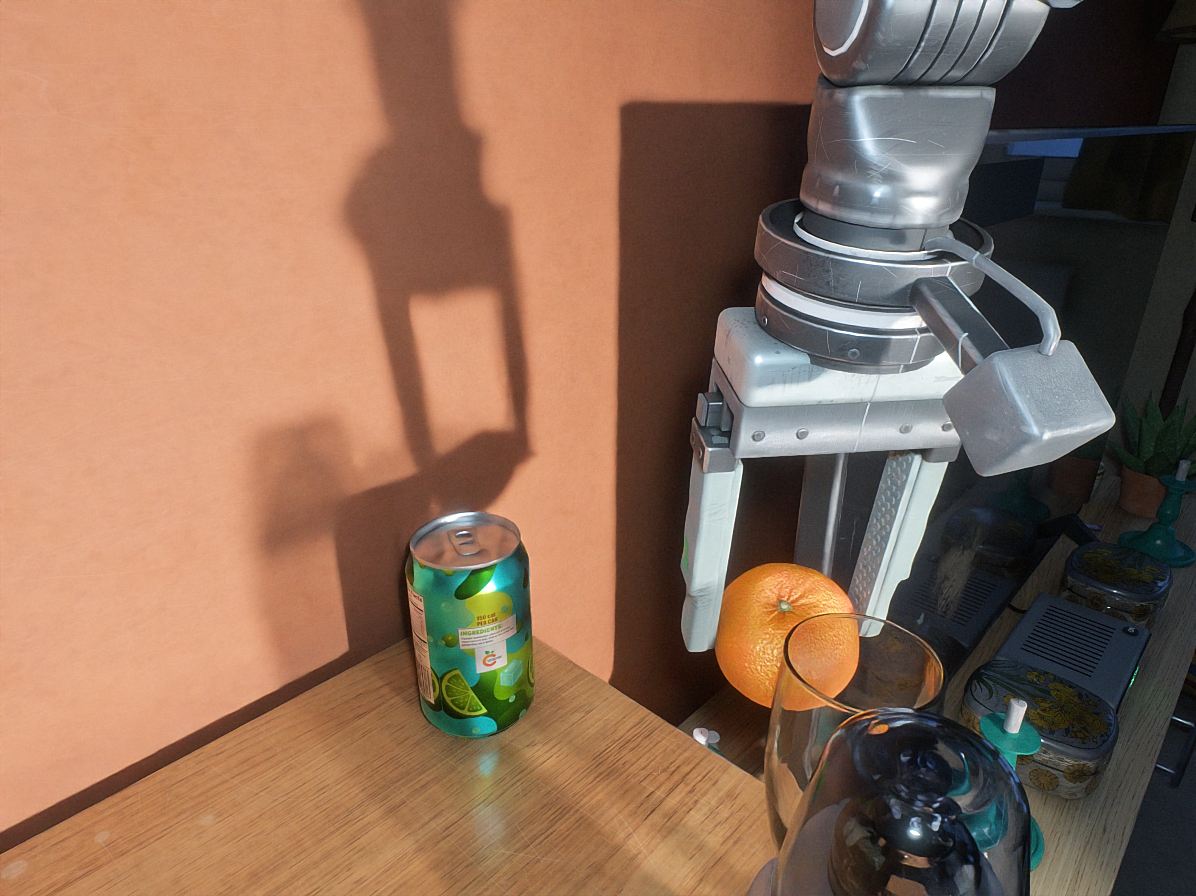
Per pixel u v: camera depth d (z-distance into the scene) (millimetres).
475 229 485
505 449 558
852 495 465
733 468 268
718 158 647
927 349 228
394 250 447
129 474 375
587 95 522
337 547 475
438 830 373
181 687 425
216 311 383
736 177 673
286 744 425
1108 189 731
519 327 535
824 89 210
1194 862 1249
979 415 181
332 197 411
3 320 321
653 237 613
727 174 662
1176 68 1846
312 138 394
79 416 352
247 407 409
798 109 715
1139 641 927
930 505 293
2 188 309
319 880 349
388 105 419
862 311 220
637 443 675
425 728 436
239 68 360
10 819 379
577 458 621
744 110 655
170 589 405
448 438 516
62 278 332
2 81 300
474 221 482
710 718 858
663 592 779
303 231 404
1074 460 1018
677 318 667
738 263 713
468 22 441
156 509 389
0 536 342
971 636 844
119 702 402
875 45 188
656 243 618
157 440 380
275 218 392
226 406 400
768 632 306
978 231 239
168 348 372
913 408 253
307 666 483
